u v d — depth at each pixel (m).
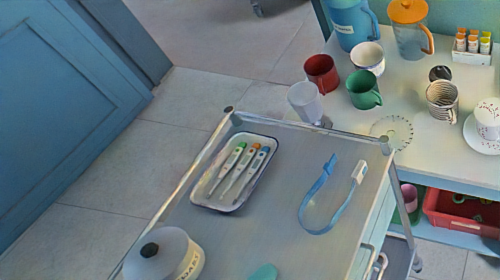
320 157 1.079
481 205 1.711
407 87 1.353
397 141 1.236
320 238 0.962
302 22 2.595
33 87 1.797
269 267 0.901
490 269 1.750
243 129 1.132
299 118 1.293
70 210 1.950
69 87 1.910
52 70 1.841
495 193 1.244
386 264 1.517
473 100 1.319
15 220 1.857
